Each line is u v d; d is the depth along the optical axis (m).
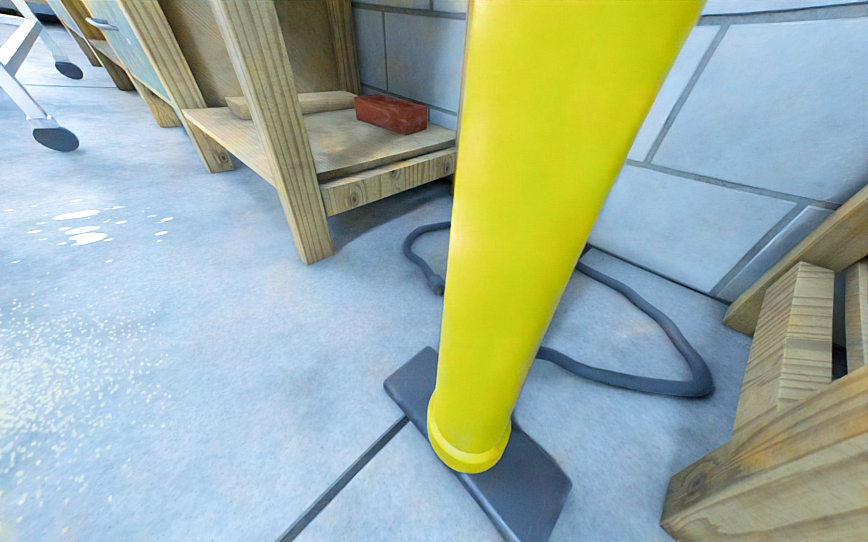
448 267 0.235
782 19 0.499
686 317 0.632
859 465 0.228
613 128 0.135
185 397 0.451
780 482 0.263
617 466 0.414
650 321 0.616
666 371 0.530
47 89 1.494
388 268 0.693
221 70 0.948
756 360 0.415
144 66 0.932
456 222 0.201
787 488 0.262
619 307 0.641
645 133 0.642
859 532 0.246
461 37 0.842
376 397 0.458
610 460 0.418
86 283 0.613
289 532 0.349
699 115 0.583
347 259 0.710
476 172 0.165
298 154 0.553
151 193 0.885
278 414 0.435
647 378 0.493
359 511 0.360
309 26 1.049
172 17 0.849
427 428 0.406
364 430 0.423
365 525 0.352
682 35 0.125
